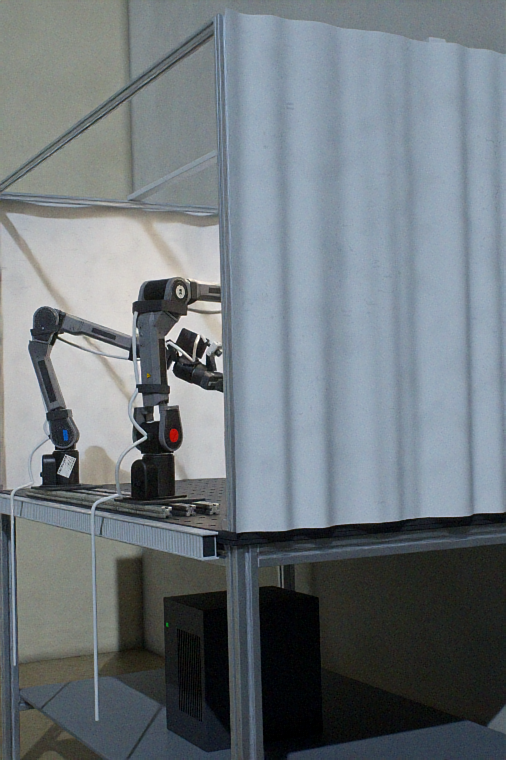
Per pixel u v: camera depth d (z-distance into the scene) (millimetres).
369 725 2621
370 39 1899
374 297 1877
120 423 3282
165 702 2888
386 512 1868
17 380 3159
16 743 3039
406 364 1912
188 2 4265
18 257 3171
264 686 2513
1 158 4564
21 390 3164
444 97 1967
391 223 1896
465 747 2429
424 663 2942
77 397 3236
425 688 2939
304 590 3508
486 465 1983
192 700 2507
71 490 2670
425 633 2937
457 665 2817
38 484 3182
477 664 2746
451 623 2837
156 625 4613
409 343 1919
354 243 1874
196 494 2687
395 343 1891
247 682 1778
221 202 1797
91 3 4770
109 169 4772
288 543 1822
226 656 2473
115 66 4806
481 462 1984
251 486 1779
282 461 1774
